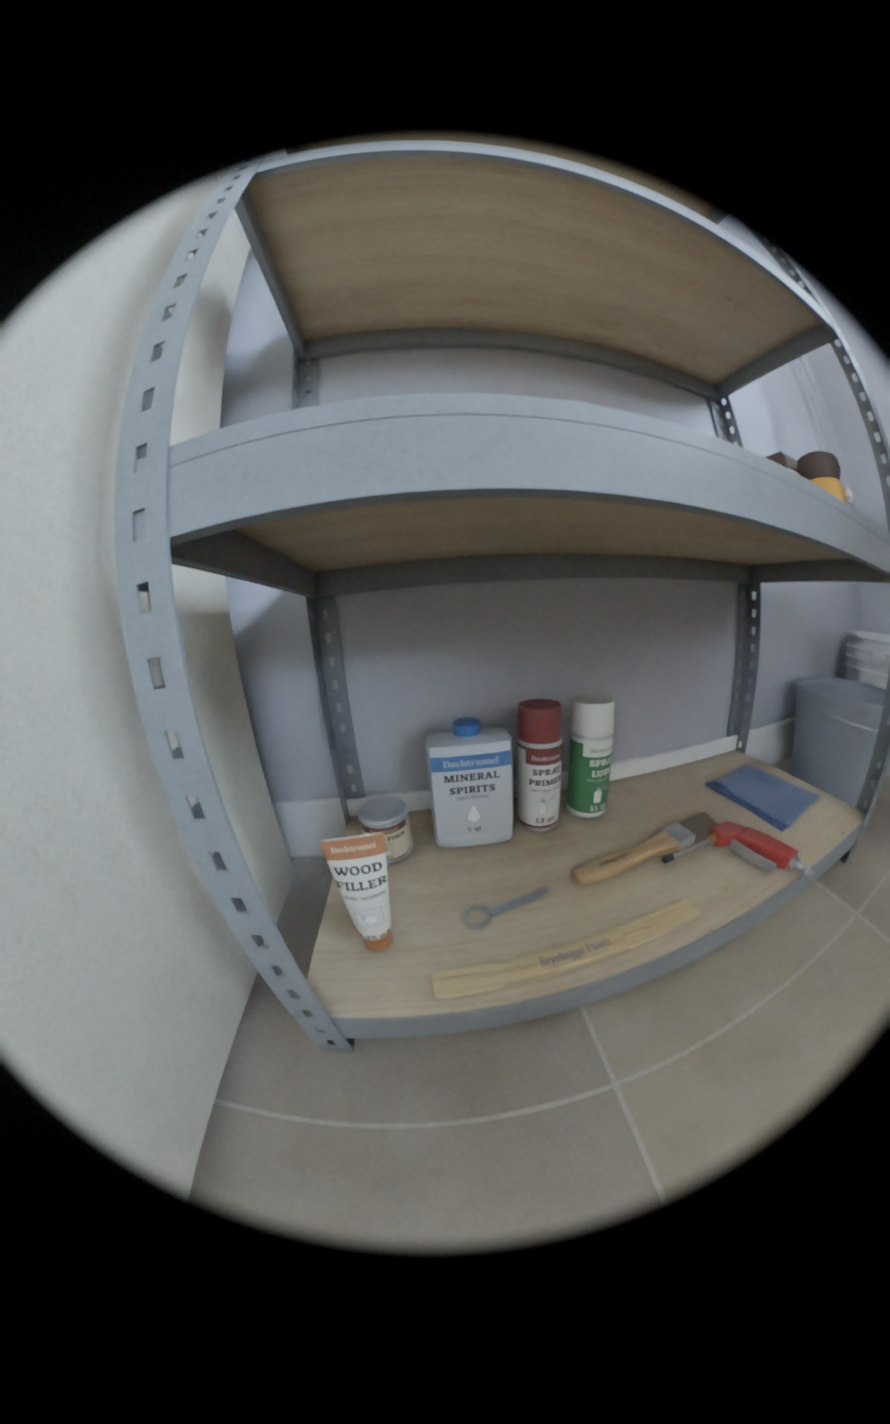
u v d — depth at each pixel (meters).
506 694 0.519
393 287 0.259
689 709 0.552
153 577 0.118
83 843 0.133
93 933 0.115
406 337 0.355
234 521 0.120
